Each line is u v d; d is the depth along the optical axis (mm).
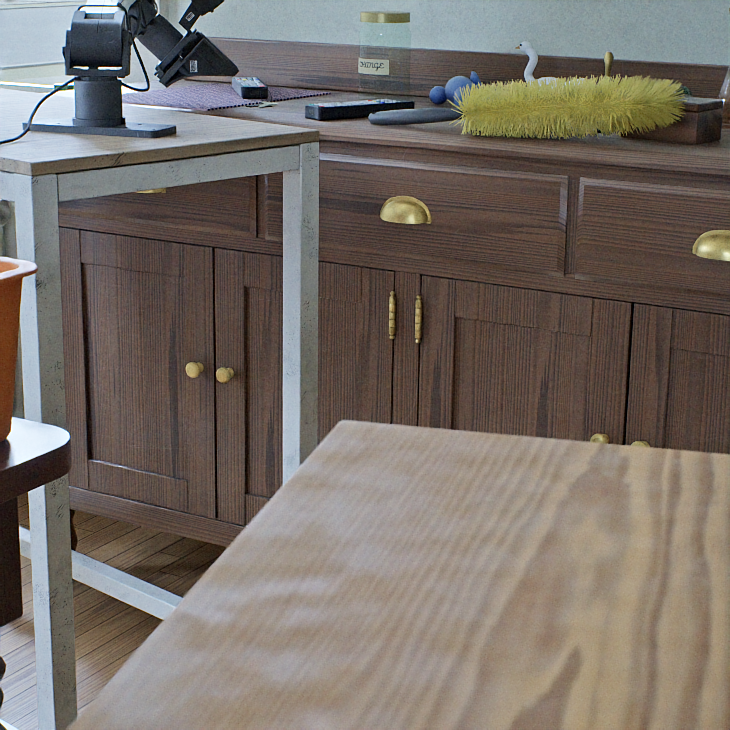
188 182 1976
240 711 410
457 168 2304
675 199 2146
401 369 2439
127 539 3135
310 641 451
